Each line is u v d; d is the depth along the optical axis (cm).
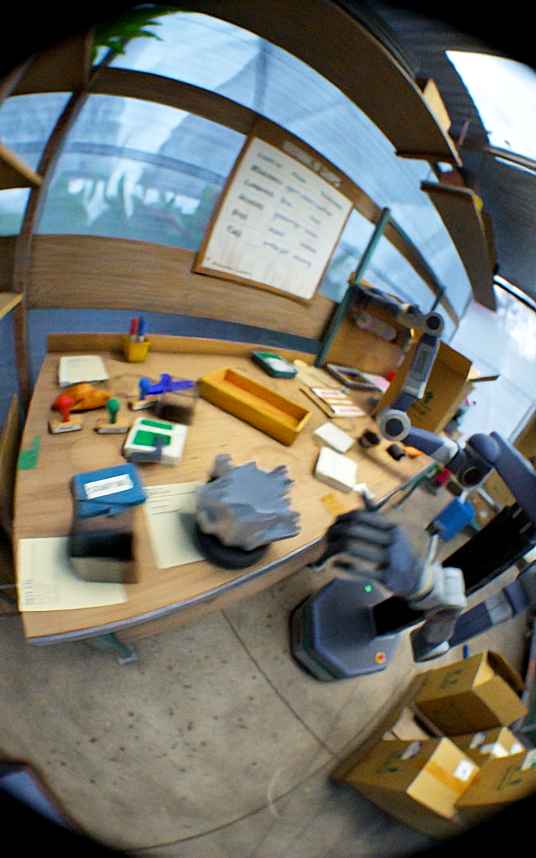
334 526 27.9
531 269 115.1
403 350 178.9
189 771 31.3
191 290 78.8
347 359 145.2
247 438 61.0
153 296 72.6
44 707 28.3
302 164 59.8
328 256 96.3
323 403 93.0
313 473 59.1
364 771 30.9
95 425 45.0
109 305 65.5
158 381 67.1
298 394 94.2
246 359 105.4
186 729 48.3
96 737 29.8
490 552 55.2
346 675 68.6
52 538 24.9
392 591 24.2
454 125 39.3
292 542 41.4
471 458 59.3
